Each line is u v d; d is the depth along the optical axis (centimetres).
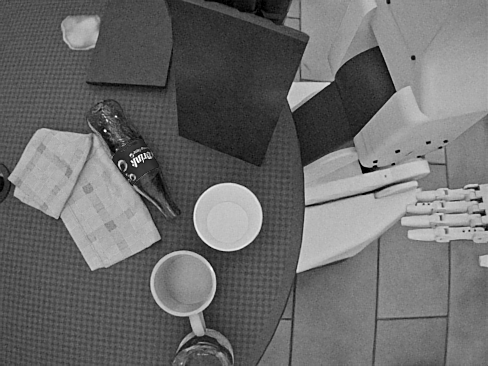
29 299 51.8
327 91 60.2
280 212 56.5
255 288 53.8
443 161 136.0
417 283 125.1
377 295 124.3
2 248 53.3
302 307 122.1
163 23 61.2
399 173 86.2
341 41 50.9
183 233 55.2
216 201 54.3
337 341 119.8
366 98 50.8
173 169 57.4
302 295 123.0
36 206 54.9
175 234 55.2
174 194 56.5
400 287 124.6
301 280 124.2
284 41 33.3
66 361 50.0
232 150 56.3
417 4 30.9
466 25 25.6
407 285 124.8
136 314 52.2
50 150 55.6
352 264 126.0
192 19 34.9
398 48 38.0
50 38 62.0
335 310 122.2
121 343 51.1
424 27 31.1
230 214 55.5
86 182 55.9
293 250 55.3
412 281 125.2
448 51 31.2
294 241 55.6
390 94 48.5
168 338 51.7
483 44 30.7
